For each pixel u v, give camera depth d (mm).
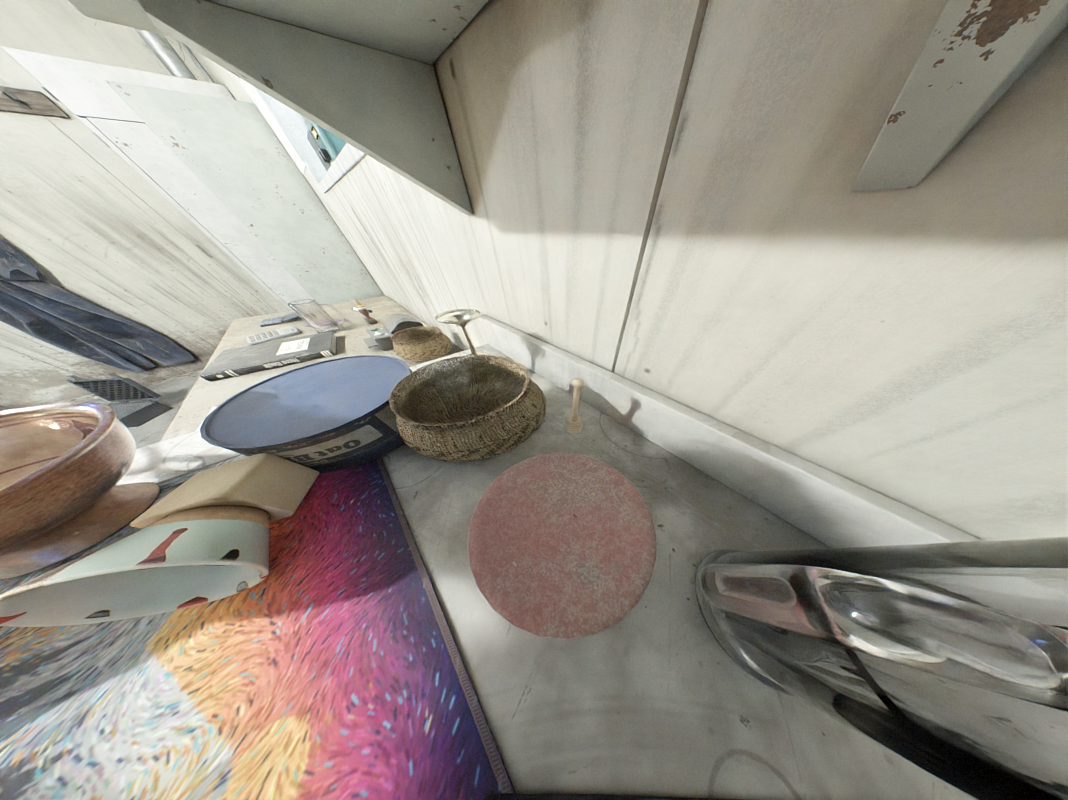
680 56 104
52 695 129
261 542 160
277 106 711
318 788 106
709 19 94
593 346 269
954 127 64
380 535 192
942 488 126
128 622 152
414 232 460
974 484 117
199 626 150
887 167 80
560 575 112
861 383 125
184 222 1498
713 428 194
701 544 184
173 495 169
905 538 138
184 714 123
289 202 1000
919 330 102
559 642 143
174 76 1042
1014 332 87
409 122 208
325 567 175
